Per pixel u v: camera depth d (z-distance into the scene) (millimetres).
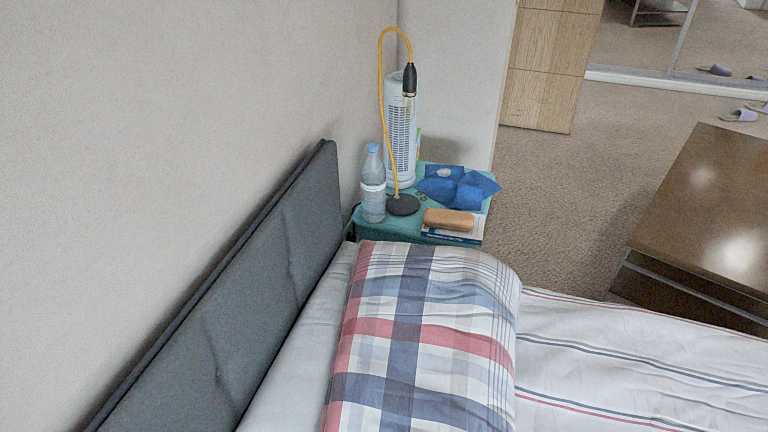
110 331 797
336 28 1443
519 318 1380
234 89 1003
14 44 564
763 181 2219
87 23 650
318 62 1368
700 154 2393
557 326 1346
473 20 1956
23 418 671
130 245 803
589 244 2548
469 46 2022
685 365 1269
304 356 1193
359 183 1955
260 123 1128
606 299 2258
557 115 3354
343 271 1432
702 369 1262
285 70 1194
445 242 1565
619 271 2168
